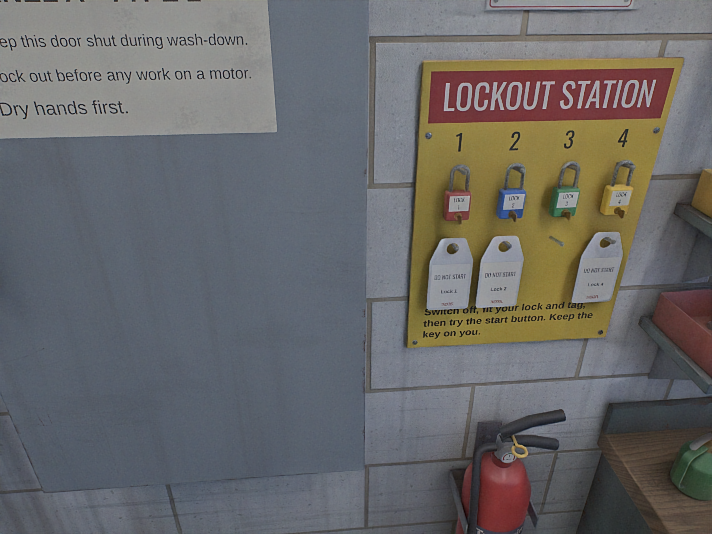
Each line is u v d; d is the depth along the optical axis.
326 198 0.616
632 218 0.847
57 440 0.761
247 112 0.561
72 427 0.751
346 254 0.655
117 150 0.568
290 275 0.662
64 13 0.501
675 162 0.817
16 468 1.006
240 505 1.114
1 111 0.538
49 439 0.759
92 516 1.090
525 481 0.984
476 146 0.765
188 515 1.115
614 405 1.050
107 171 0.578
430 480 1.129
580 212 0.833
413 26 0.689
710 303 0.936
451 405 1.027
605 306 0.929
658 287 0.932
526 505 0.992
